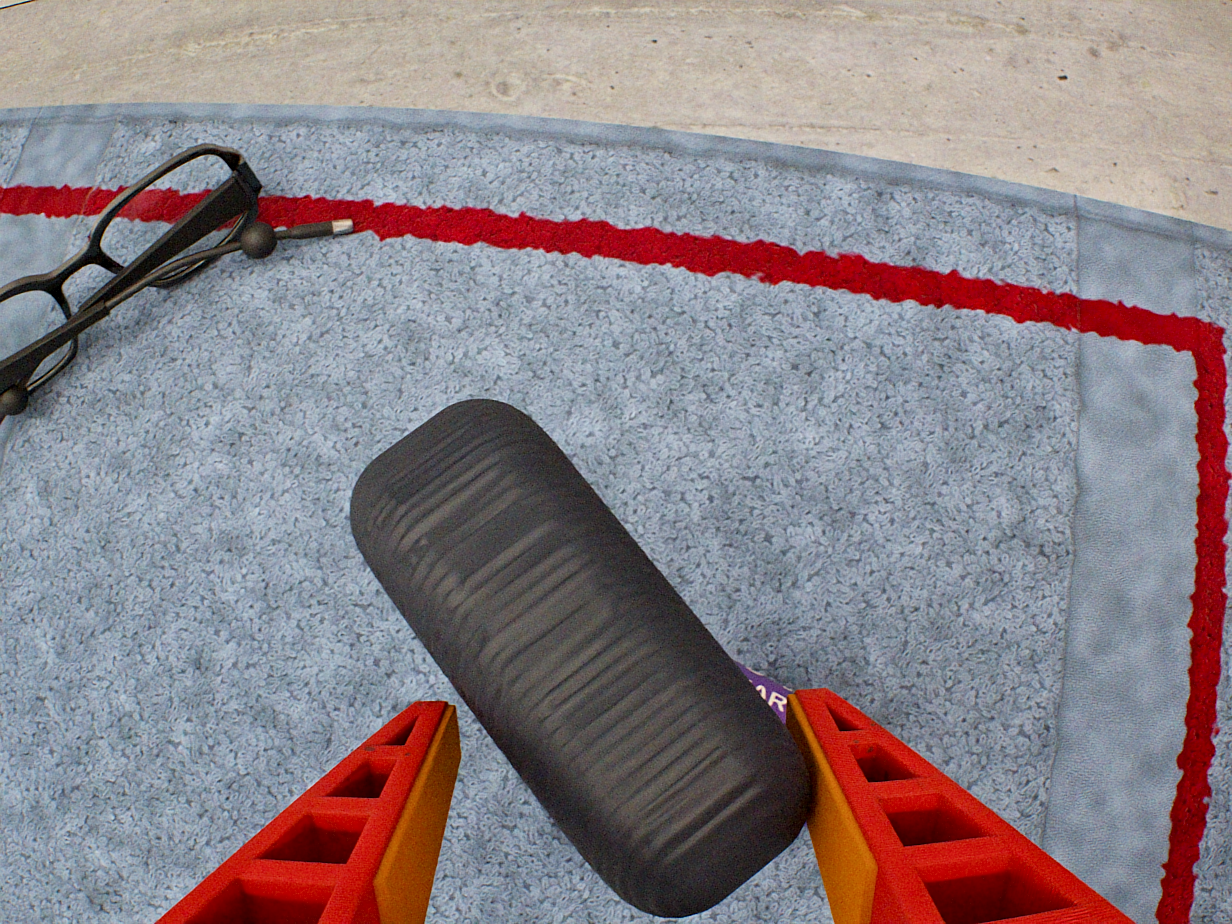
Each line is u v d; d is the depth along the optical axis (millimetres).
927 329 233
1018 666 212
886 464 226
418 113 259
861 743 96
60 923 209
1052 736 207
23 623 230
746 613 220
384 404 238
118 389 245
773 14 265
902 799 84
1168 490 219
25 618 231
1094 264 235
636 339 238
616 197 248
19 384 230
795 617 219
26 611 231
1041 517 220
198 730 221
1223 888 193
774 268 240
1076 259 236
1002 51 258
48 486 240
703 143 250
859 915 75
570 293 242
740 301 238
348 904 68
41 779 219
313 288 248
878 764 96
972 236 239
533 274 244
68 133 270
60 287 226
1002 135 251
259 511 233
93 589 231
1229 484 218
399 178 254
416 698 220
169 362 246
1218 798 199
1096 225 238
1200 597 212
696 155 250
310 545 230
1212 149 246
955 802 81
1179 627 210
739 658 217
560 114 260
